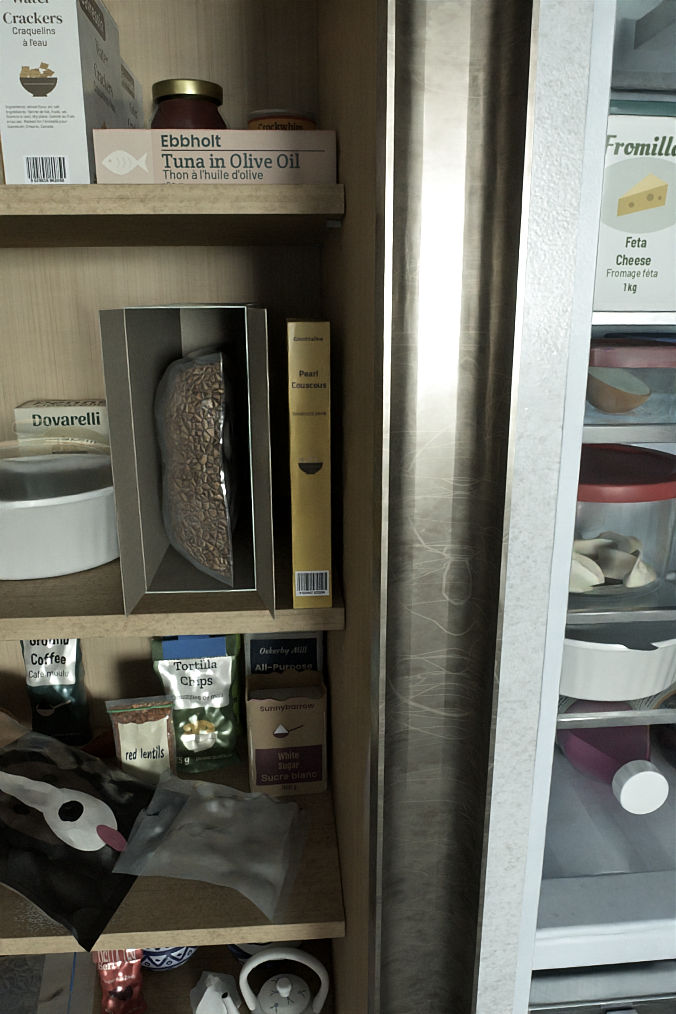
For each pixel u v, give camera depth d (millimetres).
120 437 541
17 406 847
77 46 510
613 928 530
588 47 336
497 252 342
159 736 810
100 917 659
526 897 469
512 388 337
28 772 741
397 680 407
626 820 649
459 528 386
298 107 782
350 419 501
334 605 581
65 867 669
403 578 391
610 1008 519
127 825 732
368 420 394
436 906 454
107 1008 887
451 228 345
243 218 521
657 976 537
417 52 323
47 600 592
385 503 347
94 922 654
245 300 833
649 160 497
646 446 864
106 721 967
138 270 816
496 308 348
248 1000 811
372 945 438
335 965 872
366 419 404
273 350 851
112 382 522
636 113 482
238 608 576
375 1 325
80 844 696
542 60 337
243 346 838
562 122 345
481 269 349
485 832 404
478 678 401
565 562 406
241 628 575
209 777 863
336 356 617
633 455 658
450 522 385
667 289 530
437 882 449
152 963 930
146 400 623
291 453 541
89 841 701
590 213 356
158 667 843
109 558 667
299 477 546
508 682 425
